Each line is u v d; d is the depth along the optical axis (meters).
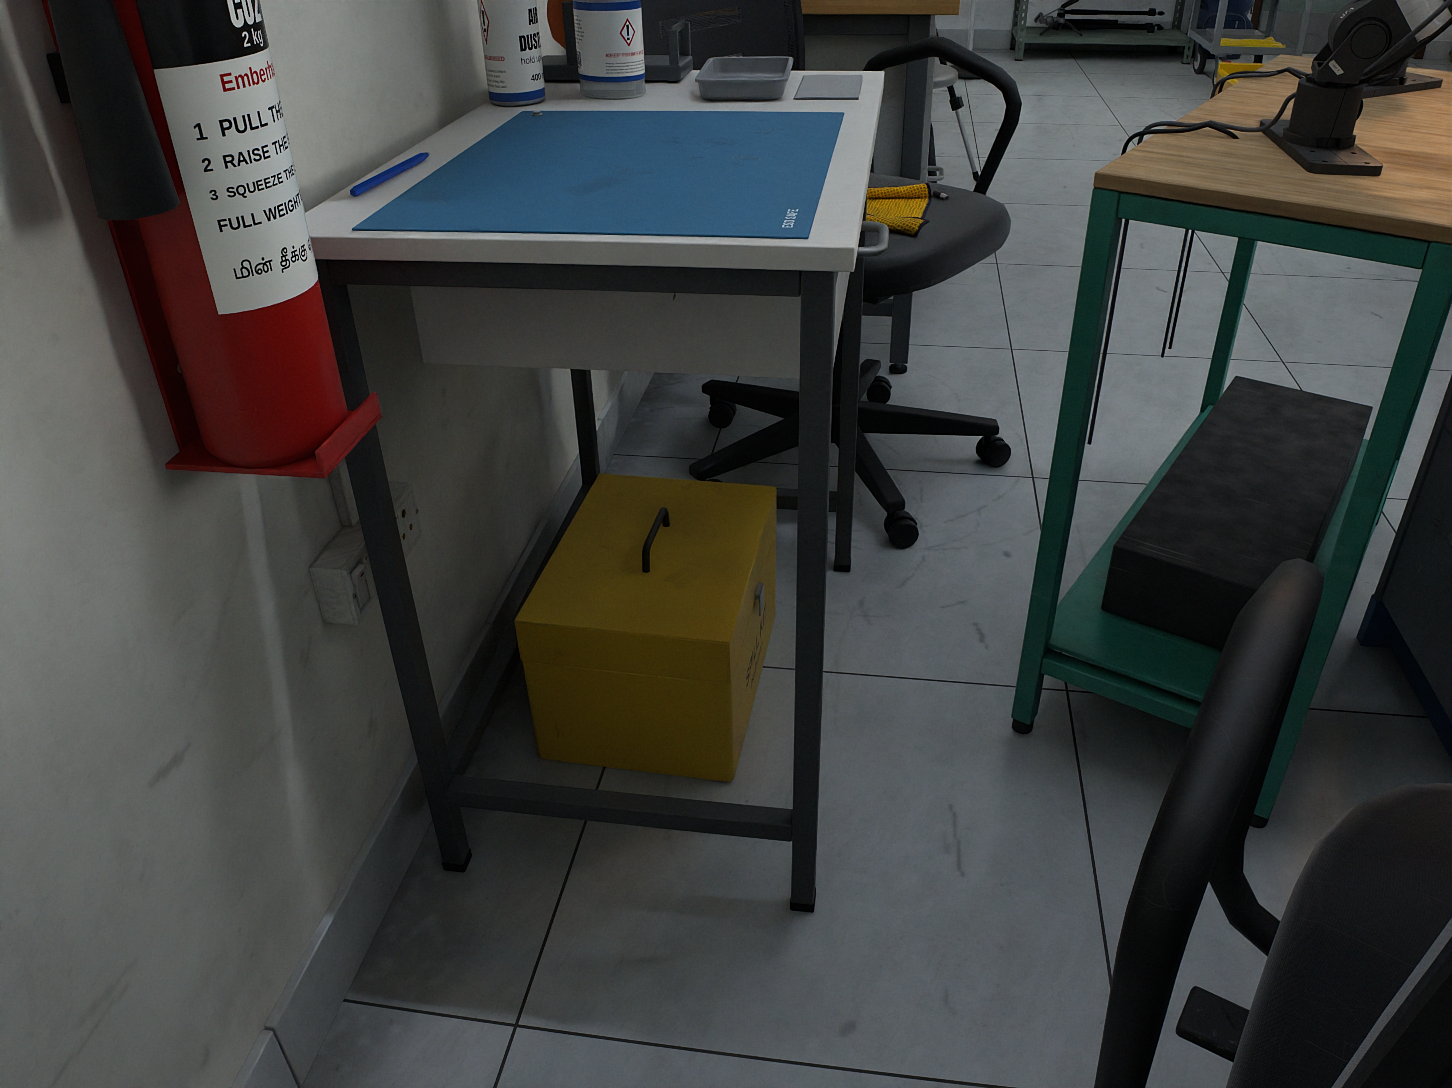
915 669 1.554
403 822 1.251
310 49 0.964
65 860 0.726
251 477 0.924
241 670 0.927
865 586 1.727
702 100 1.246
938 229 1.676
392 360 1.175
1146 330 2.576
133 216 0.637
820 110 1.185
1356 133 1.177
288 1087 1.018
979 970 1.138
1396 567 1.477
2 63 0.627
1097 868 1.246
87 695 0.741
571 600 1.328
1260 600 0.538
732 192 0.908
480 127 1.159
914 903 1.213
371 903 1.178
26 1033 0.695
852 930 1.185
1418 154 1.098
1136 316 2.651
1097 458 2.057
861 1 1.975
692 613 1.300
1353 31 1.013
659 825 1.168
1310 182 1.009
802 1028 1.088
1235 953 1.143
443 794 1.196
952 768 1.388
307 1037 1.051
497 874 1.262
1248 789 0.711
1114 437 2.126
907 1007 1.104
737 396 2.118
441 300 1.014
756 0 1.866
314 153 0.986
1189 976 1.122
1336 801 1.318
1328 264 2.951
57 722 0.713
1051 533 1.267
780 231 0.815
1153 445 2.095
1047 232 3.219
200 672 0.869
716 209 0.867
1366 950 0.620
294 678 1.016
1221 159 1.083
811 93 1.255
